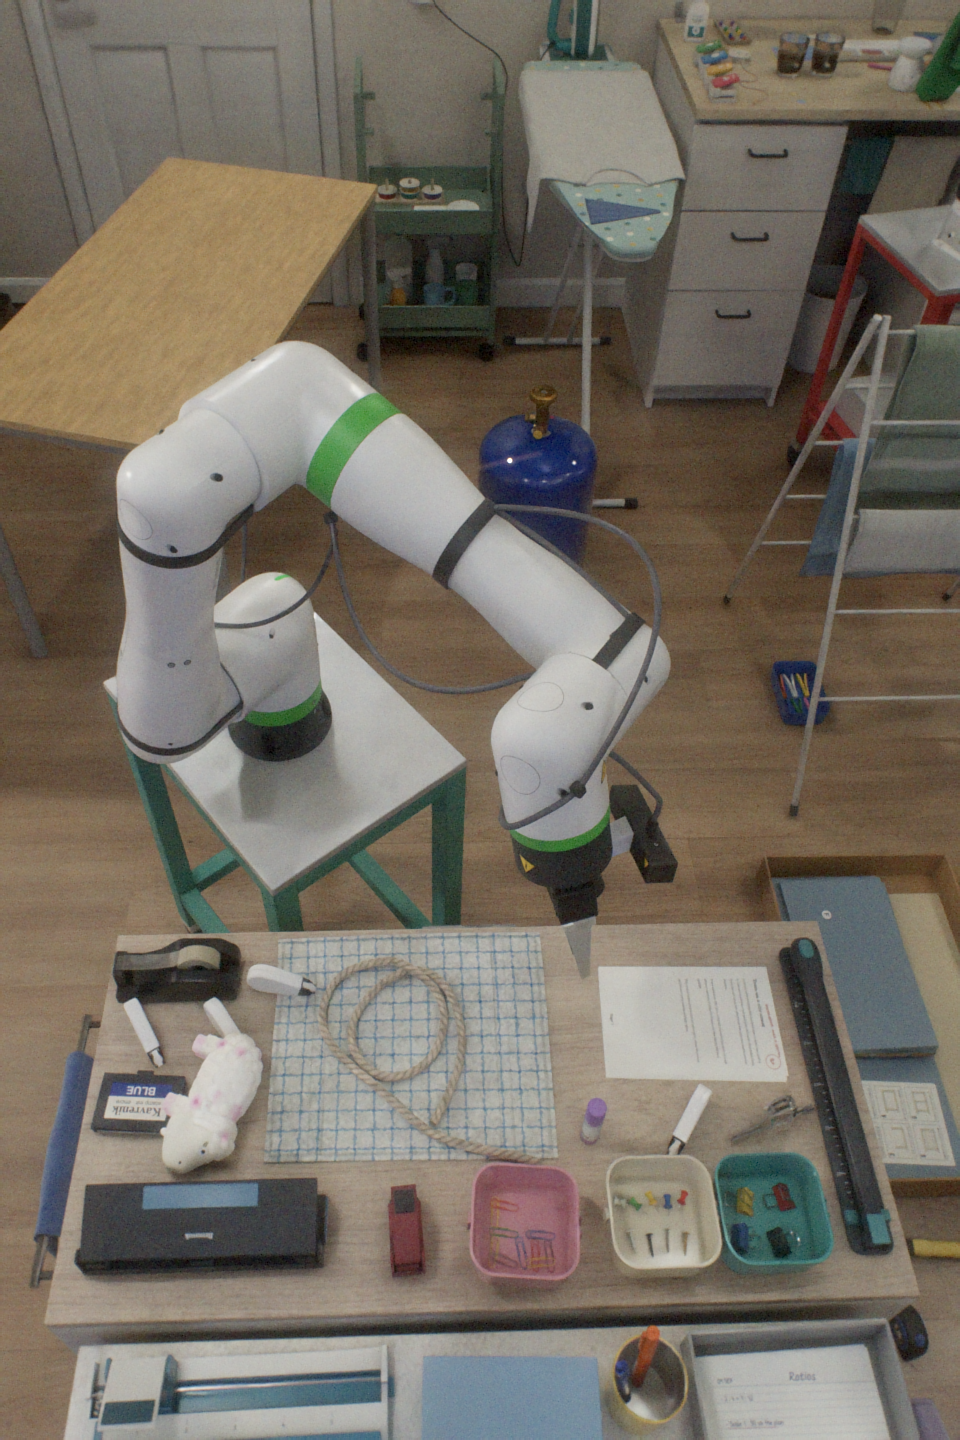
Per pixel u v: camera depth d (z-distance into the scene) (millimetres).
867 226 2747
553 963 1393
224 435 1046
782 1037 1334
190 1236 1127
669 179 2627
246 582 1476
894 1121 2011
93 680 2715
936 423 2043
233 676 1386
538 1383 1005
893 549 2163
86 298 2502
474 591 1096
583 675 1015
